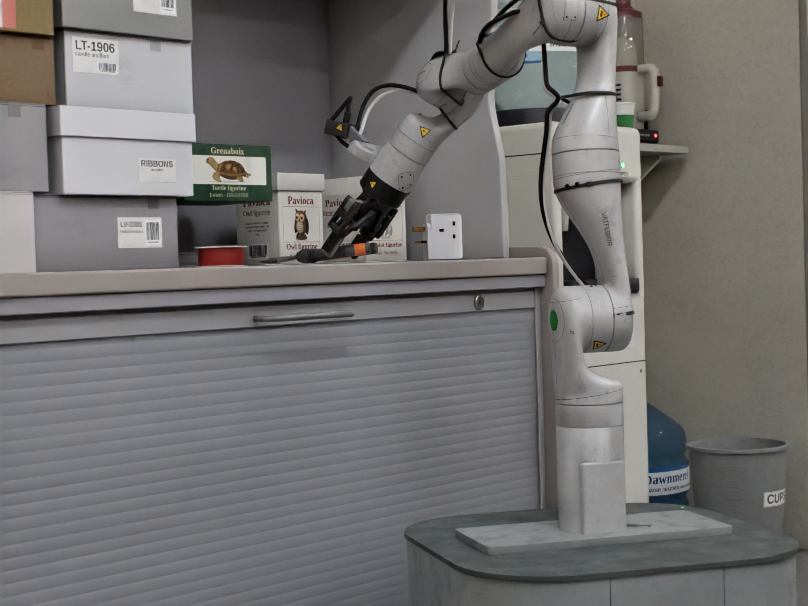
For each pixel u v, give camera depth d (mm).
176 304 2022
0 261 2020
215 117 2727
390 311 2348
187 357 2056
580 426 1988
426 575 1998
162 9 2218
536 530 2025
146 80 2208
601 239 2011
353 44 2892
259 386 2153
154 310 2014
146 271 1978
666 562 1837
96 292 1920
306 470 2222
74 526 1920
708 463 3120
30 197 2055
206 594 2081
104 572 1955
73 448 1919
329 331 2256
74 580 1921
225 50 2745
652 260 3619
